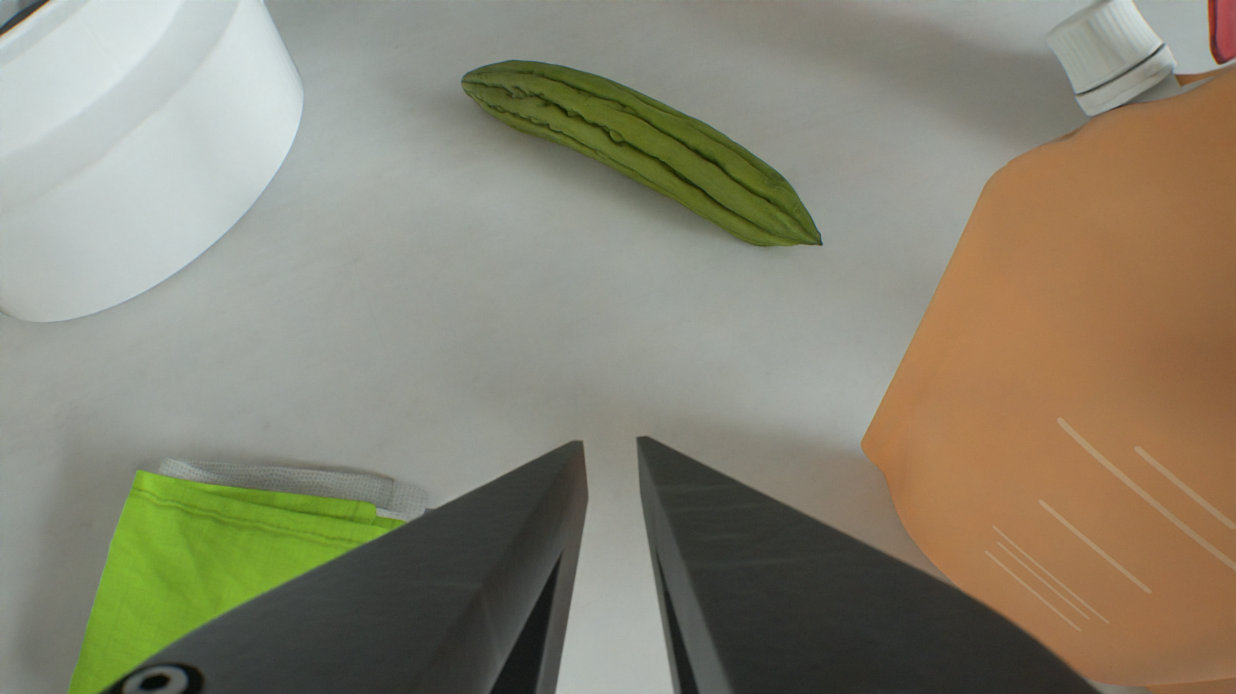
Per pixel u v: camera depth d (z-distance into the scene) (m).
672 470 0.083
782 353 0.275
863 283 0.287
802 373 0.270
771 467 0.253
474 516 0.071
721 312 0.286
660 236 0.307
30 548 0.259
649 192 0.320
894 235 0.297
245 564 0.233
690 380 0.272
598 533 0.247
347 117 0.365
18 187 0.255
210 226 0.321
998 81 0.340
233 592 0.228
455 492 0.258
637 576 0.238
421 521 0.070
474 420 0.272
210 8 0.299
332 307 0.304
